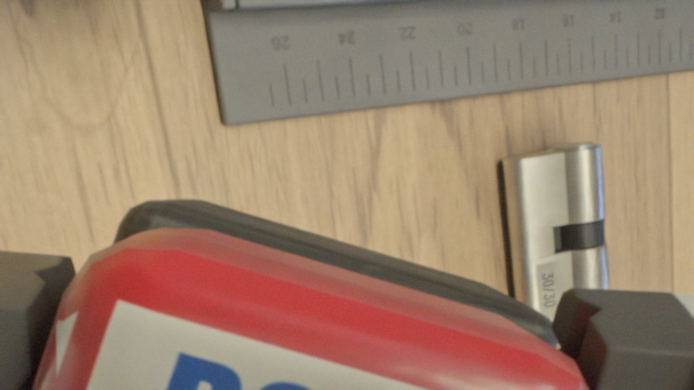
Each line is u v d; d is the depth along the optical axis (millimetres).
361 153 277
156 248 73
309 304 73
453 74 283
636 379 82
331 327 72
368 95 270
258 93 253
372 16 264
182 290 71
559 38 300
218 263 73
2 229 231
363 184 279
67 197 237
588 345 85
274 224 122
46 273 87
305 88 259
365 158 278
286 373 71
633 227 341
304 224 273
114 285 71
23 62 224
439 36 277
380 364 72
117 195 243
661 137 337
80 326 72
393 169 283
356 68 266
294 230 122
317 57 259
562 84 305
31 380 86
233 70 248
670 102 335
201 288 71
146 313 71
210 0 238
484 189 303
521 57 293
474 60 285
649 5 316
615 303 89
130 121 240
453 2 277
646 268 350
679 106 338
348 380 72
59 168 234
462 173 297
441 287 102
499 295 112
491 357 74
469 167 298
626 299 90
